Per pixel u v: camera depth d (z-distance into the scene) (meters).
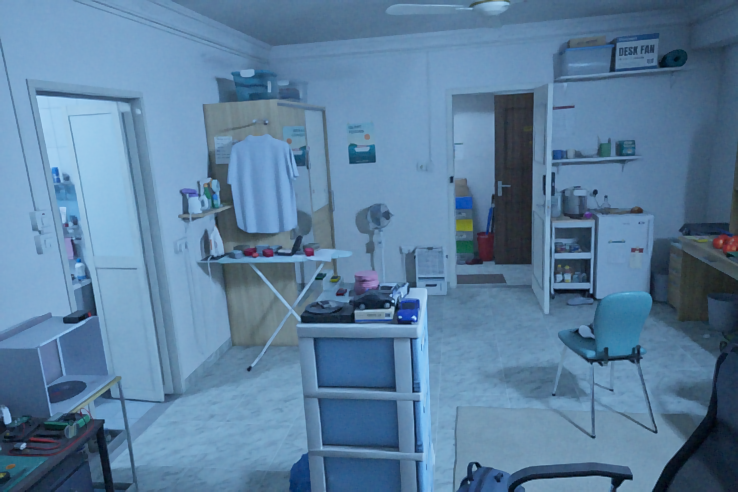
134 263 3.454
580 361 3.920
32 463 1.764
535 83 5.233
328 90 5.576
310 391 1.769
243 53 4.994
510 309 5.085
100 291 3.585
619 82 5.125
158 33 3.582
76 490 1.929
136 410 3.589
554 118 5.285
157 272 3.583
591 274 5.148
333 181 5.783
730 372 1.288
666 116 5.127
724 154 4.911
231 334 4.570
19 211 2.423
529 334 4.464
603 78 5.139
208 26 4.152
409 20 4.553
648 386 3.513
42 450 1.840
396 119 5.531
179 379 3.742
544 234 4.776
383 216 5.573
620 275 5.044
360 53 5.428
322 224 5.495
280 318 4.463
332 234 5.879
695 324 4.489
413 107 5.477
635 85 5.110
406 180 5.654
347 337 1.703
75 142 3.372
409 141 5.559
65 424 1.949
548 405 3.342
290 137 4.412
